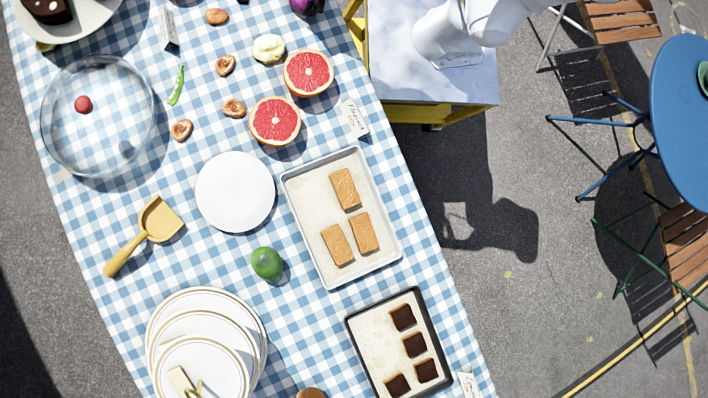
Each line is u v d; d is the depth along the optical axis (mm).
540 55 2162
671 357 2362
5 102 1567
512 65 2119
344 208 1127
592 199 2214
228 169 1055
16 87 1580
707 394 2466
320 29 1149
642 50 2347
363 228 1137
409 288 1159
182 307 1035
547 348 2134
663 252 2342
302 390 1085
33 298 1586
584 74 2227
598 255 2218
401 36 1403
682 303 2370
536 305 2120
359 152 1143
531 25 2156
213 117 1081
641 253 1953
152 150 1044
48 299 1604
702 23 2521
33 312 1583
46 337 1594
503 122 2097
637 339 2274
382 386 1161
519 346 2095
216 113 1083
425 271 1200
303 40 1138
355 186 1156
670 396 2366
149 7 1043
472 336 1233
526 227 2113
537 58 2157
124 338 1014
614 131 2265
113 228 1017
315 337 1128
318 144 1142
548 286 2138
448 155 2026
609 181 2246
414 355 1159
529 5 1001
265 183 1080
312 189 1131
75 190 995
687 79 1501
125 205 1026
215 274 1075
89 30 924
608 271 2233
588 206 2207
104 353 1655
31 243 1592
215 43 1084
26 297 1578
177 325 917
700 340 2434
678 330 2376
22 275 1577
